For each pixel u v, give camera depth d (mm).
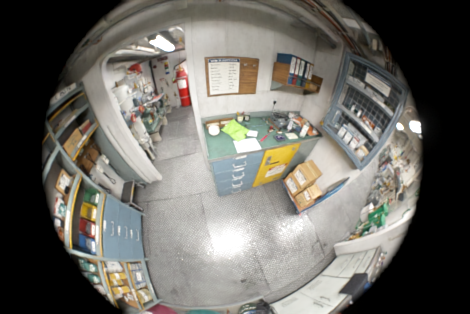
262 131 1068
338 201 1319
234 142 942
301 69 684
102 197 514
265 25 455
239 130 974
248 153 892
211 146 906
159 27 276
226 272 803
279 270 770
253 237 1135
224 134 1017
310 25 274
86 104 293
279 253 947
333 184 1010
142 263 581
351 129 608
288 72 690
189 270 773
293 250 942
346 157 794
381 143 241
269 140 975
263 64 803
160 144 2272
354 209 1102
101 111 510
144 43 695
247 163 1011
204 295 518
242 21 419
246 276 759
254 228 1219
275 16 351
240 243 1084
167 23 276
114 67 711
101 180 743
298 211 1201
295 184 1272
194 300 427
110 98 507
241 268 844
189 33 428
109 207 562
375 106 287
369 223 485
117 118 681
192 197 1498
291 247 978
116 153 904
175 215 1284
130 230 737
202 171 1817
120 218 666
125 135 859
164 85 3046
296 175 1271
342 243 664
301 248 937
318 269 609
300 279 586
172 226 1168
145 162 1256
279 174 1538
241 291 593
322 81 782
